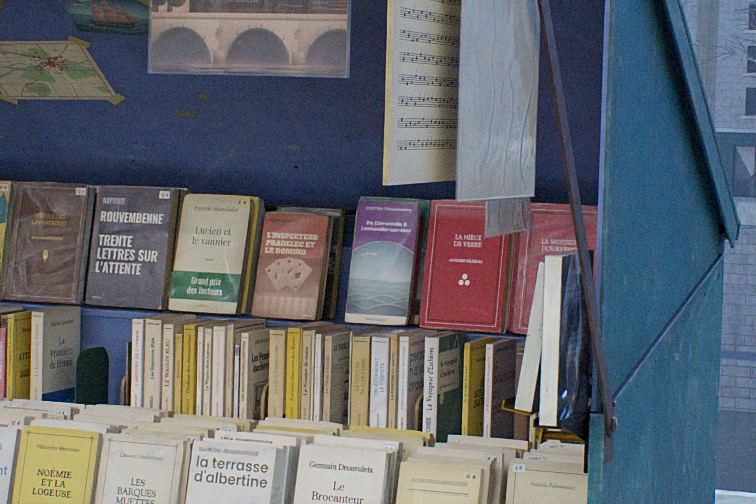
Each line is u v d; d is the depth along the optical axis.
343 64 2.996
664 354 3.123
